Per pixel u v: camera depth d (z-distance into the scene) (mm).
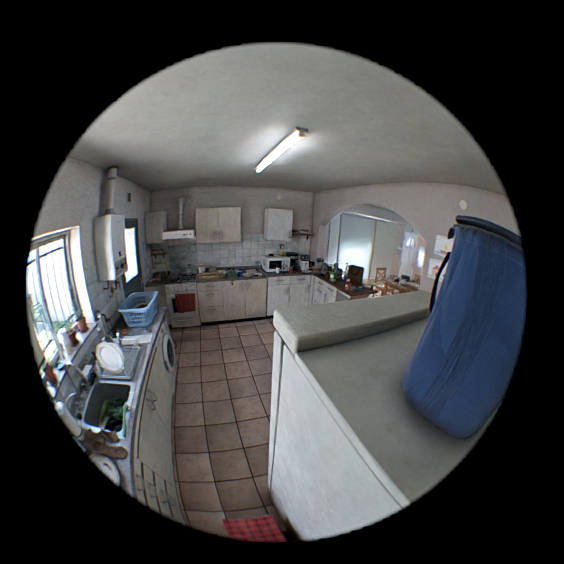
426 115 420
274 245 4046
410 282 4216
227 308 3558
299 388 326
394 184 1959
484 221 98
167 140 1016
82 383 747
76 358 845
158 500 454
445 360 153
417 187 1643
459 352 137
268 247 4020
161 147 1119
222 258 3796
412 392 195
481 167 515
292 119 887
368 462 144
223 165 1963
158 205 3021
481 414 90
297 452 349
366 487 132
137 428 783
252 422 1765
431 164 1002
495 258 95
